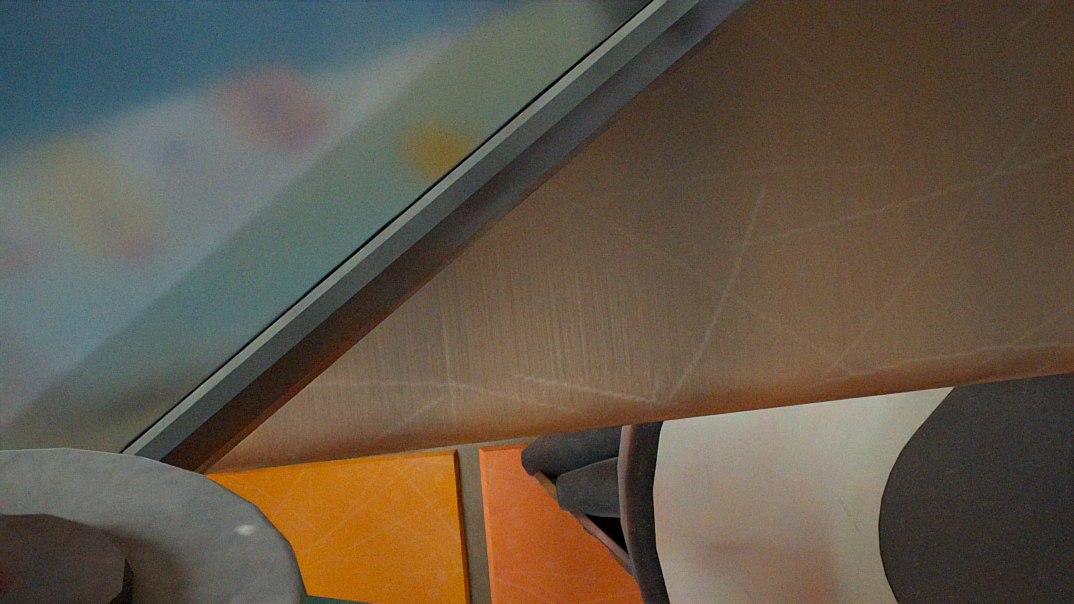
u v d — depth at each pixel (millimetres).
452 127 169
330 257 168
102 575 58
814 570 759
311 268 169
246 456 230
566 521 991
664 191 229
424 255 170
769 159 230
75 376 170
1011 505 752
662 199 229
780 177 230
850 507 749
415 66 171
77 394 170
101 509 61
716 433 788
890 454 748
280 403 173
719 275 230
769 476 770
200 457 170
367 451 233
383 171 169
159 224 172
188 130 173
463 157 168
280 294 169
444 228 169
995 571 753
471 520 990
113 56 176
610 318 230
